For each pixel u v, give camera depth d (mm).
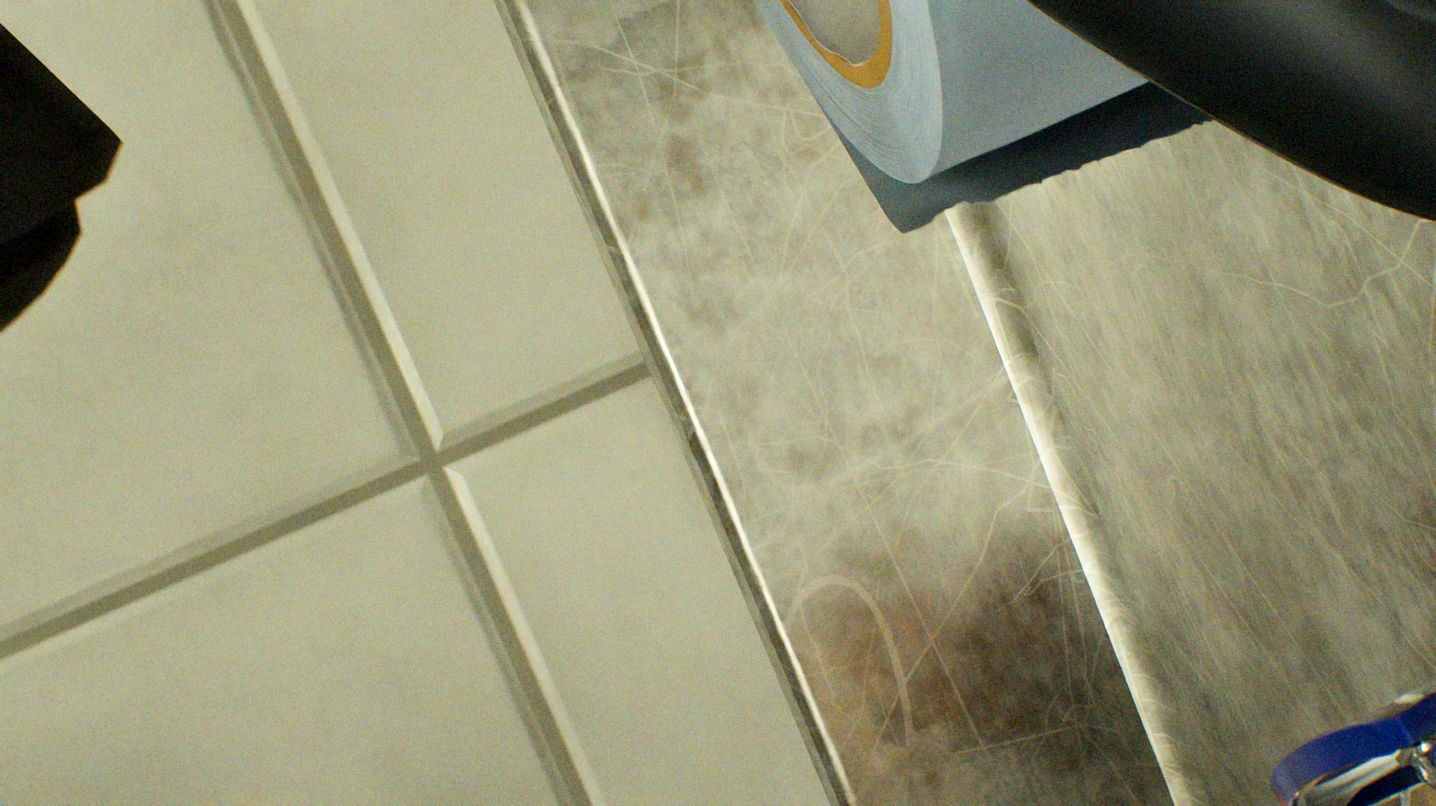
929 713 592
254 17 570
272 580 590
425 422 590
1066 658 595
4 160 170
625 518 602
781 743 617
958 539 586
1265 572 498
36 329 572
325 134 576
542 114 571
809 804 620
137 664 588
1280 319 437
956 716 593
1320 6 233
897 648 588
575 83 555
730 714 613
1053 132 412
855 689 588
